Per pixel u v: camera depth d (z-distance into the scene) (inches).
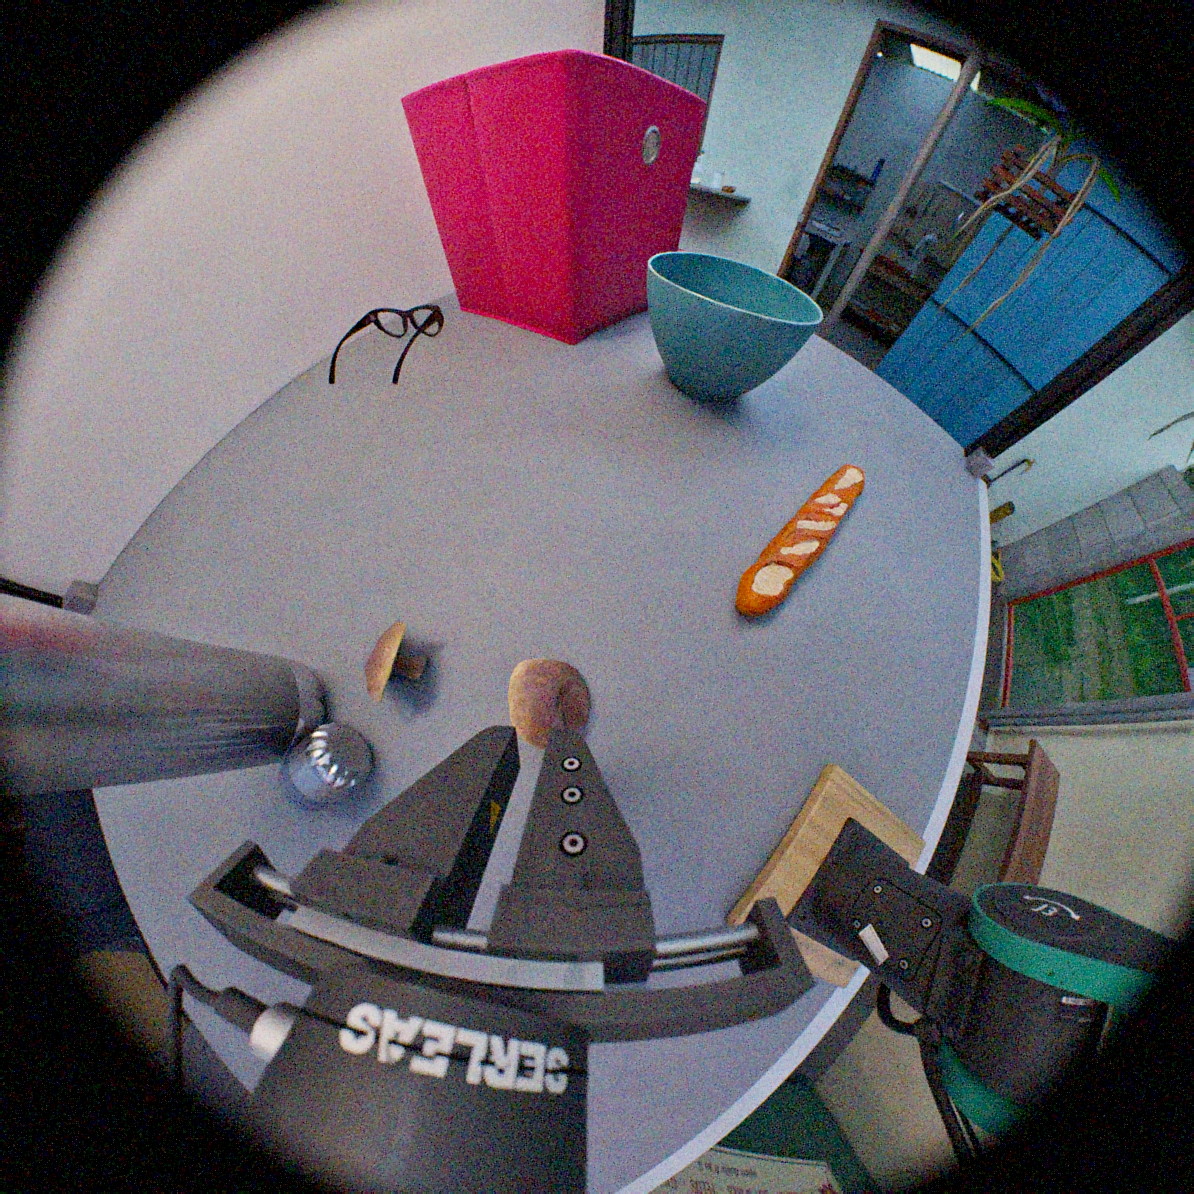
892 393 15.28
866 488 11.06
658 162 7.00
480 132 4.81
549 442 10.11
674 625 8.20
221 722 3.29
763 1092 3.31
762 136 30.33
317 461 9.29
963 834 29.79
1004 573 57.44
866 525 10.27
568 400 11.02
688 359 9.13
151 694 2.12
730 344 7.79
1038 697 35.81
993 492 55.64
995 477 52.94
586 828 2.83
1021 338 27.17
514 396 10.94
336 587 7.67
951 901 2.91
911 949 2.69
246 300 6.73
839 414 12.90
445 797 2.99
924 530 10.73
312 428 9.95
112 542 6.13
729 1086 3.44
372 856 2.03
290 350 10.13
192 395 7.13
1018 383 32.04
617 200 7.59
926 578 9.77
